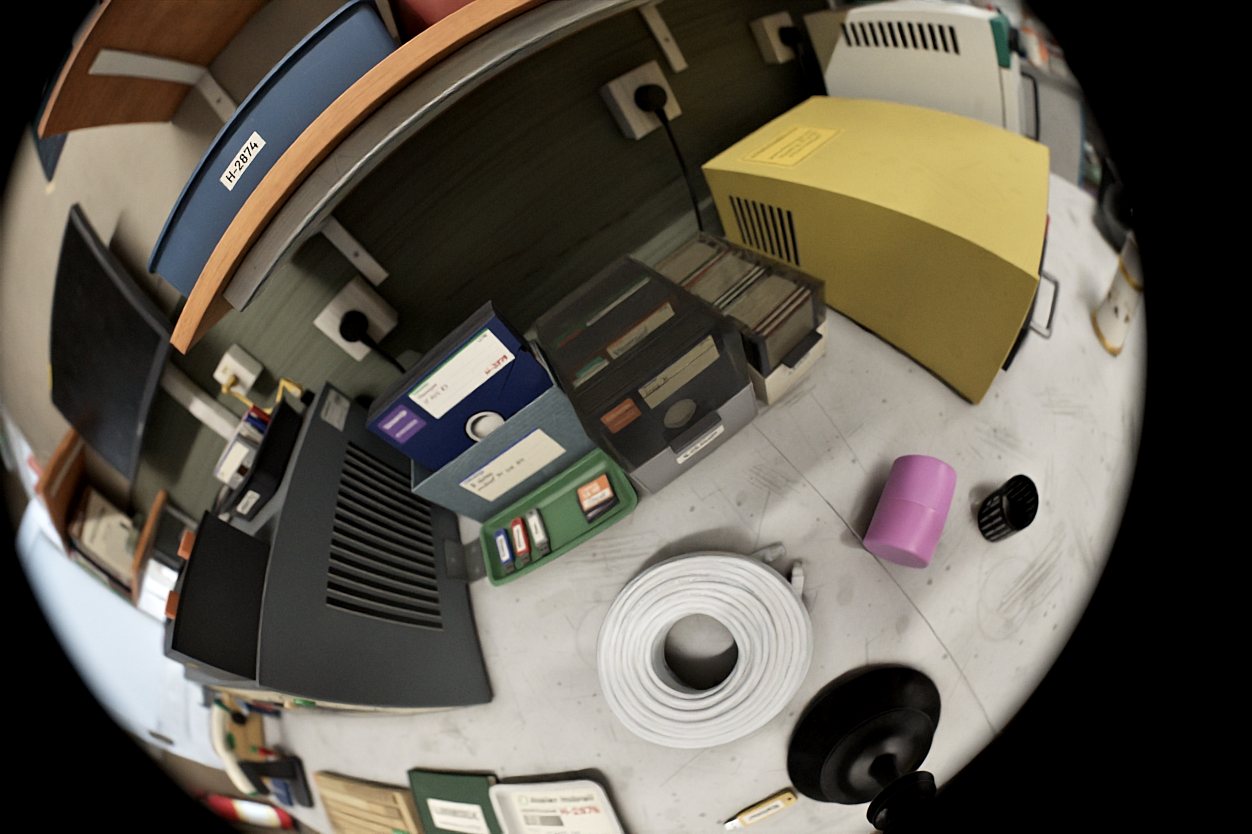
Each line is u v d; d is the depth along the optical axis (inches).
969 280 5.25
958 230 5.03
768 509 10.18
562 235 18.24
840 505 8.62
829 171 9.65
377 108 5.92
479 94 13.06
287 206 6.19
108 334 7.36
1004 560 3.01
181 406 14.15
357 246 14.49
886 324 10.07
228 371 13.75
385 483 14.85
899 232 7.22
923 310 7.76
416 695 7.38
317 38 4.33
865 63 10.11
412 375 13.93
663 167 17.79
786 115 14.51
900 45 7.10
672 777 4.83
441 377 13.53
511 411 15.35
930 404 8.10
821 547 8.18
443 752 7.94
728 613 7.22
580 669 9.44
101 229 6.48
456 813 4.69
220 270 5.68
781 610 6.30
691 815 3.22
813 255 12.27
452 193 15.24
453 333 14.21
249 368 14.46
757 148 13.60
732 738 4.41
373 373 18.67
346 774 6.79
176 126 7.20
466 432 15.25
